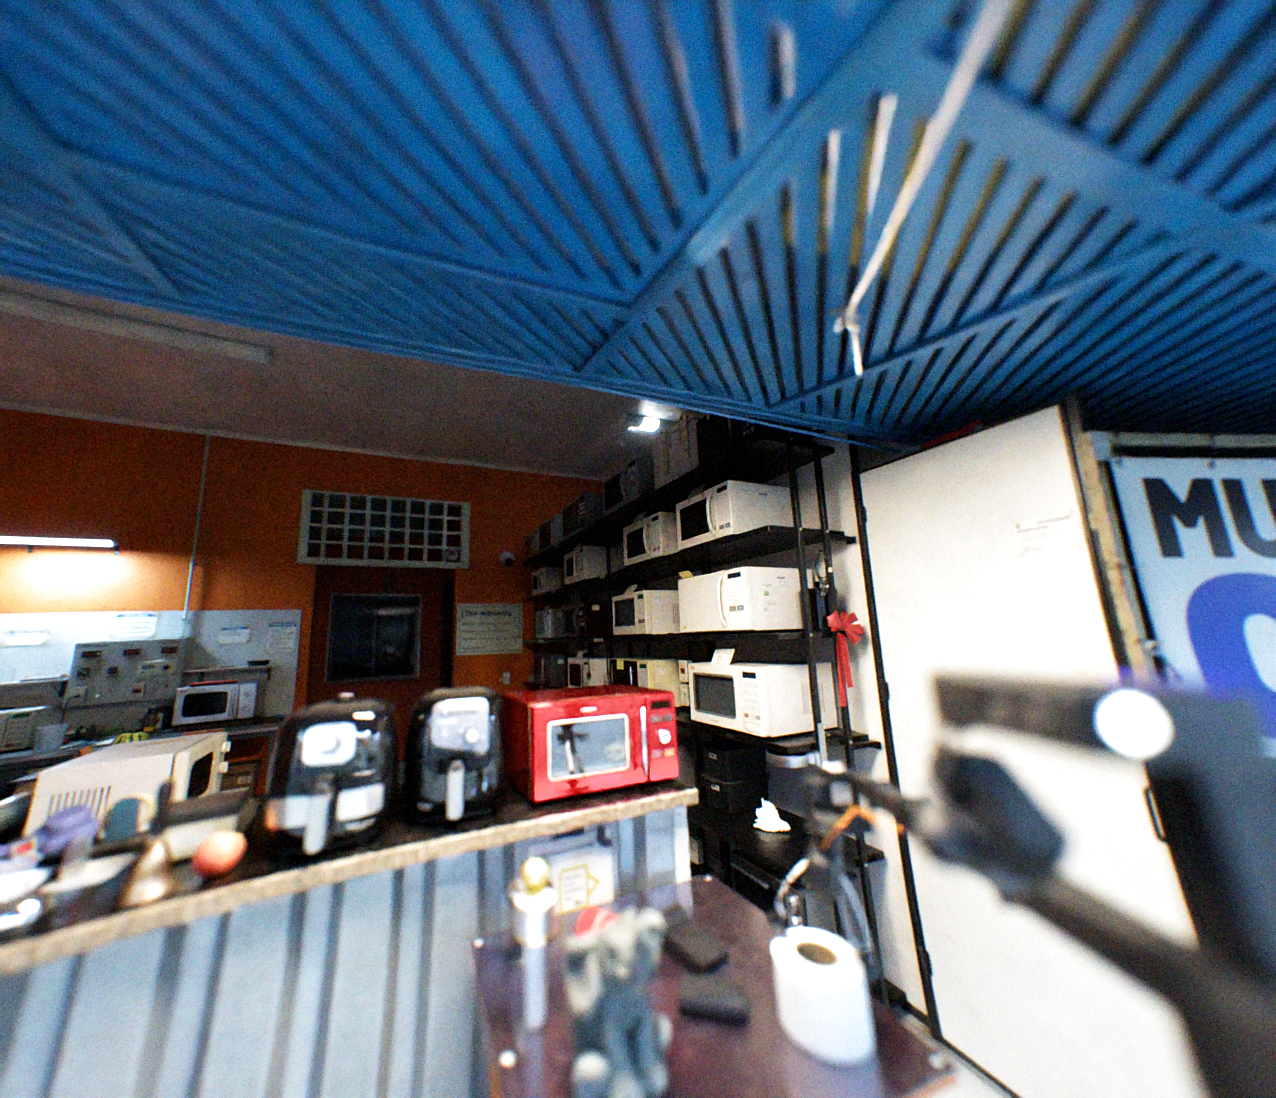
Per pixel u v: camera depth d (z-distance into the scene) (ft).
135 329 10.057
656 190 2.742
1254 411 6.354
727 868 8.801
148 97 2.388
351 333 4.531
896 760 6.598
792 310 10.311
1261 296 3.883
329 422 14.708
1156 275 3.545
